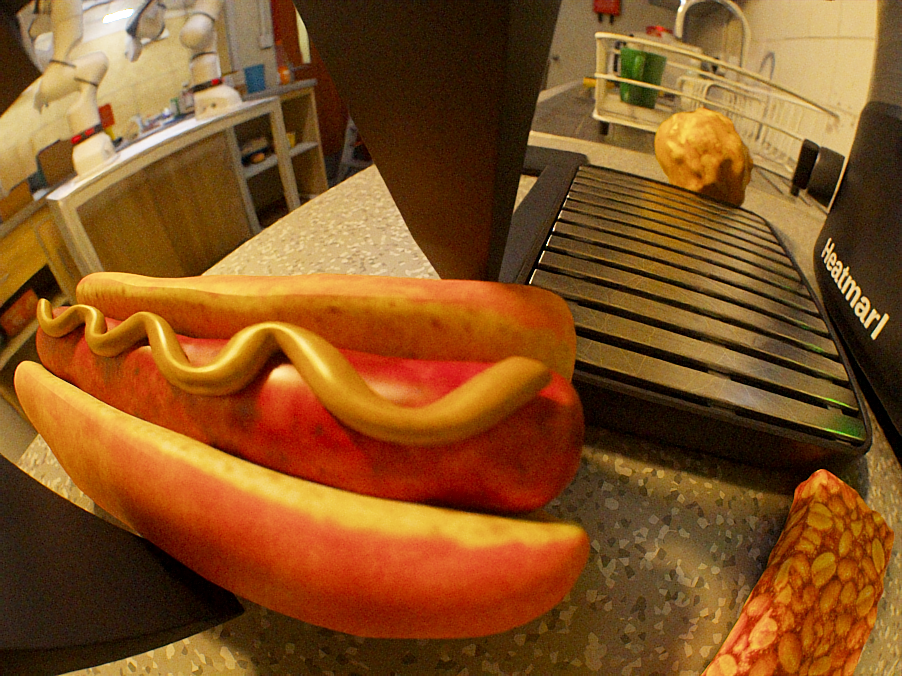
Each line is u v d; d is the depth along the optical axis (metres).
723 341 0.086
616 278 0.107
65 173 0.741
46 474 0.059
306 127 1.934
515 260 0.112
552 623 0.052
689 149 0.168
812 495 0.051
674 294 0.101
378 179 0.226
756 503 0.064
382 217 0.181
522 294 0.056
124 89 9.439
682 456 0.079
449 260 0.069
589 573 0.060
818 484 0.051
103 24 6.614
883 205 0.063
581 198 0.155
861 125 0.075
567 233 0.129
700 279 0.107
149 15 0.727
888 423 0.067
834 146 0.342
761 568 0.050
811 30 0.319
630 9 1.639
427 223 0.065
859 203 0.080
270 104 1.095
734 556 0.055
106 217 0.940
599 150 0.296
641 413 0.075
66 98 6.855
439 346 0.056
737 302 0.100
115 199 0.956
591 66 2.038
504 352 0.056
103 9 6.133
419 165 0.056
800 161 0.122
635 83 0.288
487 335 0.055
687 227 0.138
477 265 0.064
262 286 0.060
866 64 0.192
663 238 0.129
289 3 1.679
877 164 0.064
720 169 0.159
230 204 1.568
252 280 0.062
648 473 0.077
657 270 0.111
